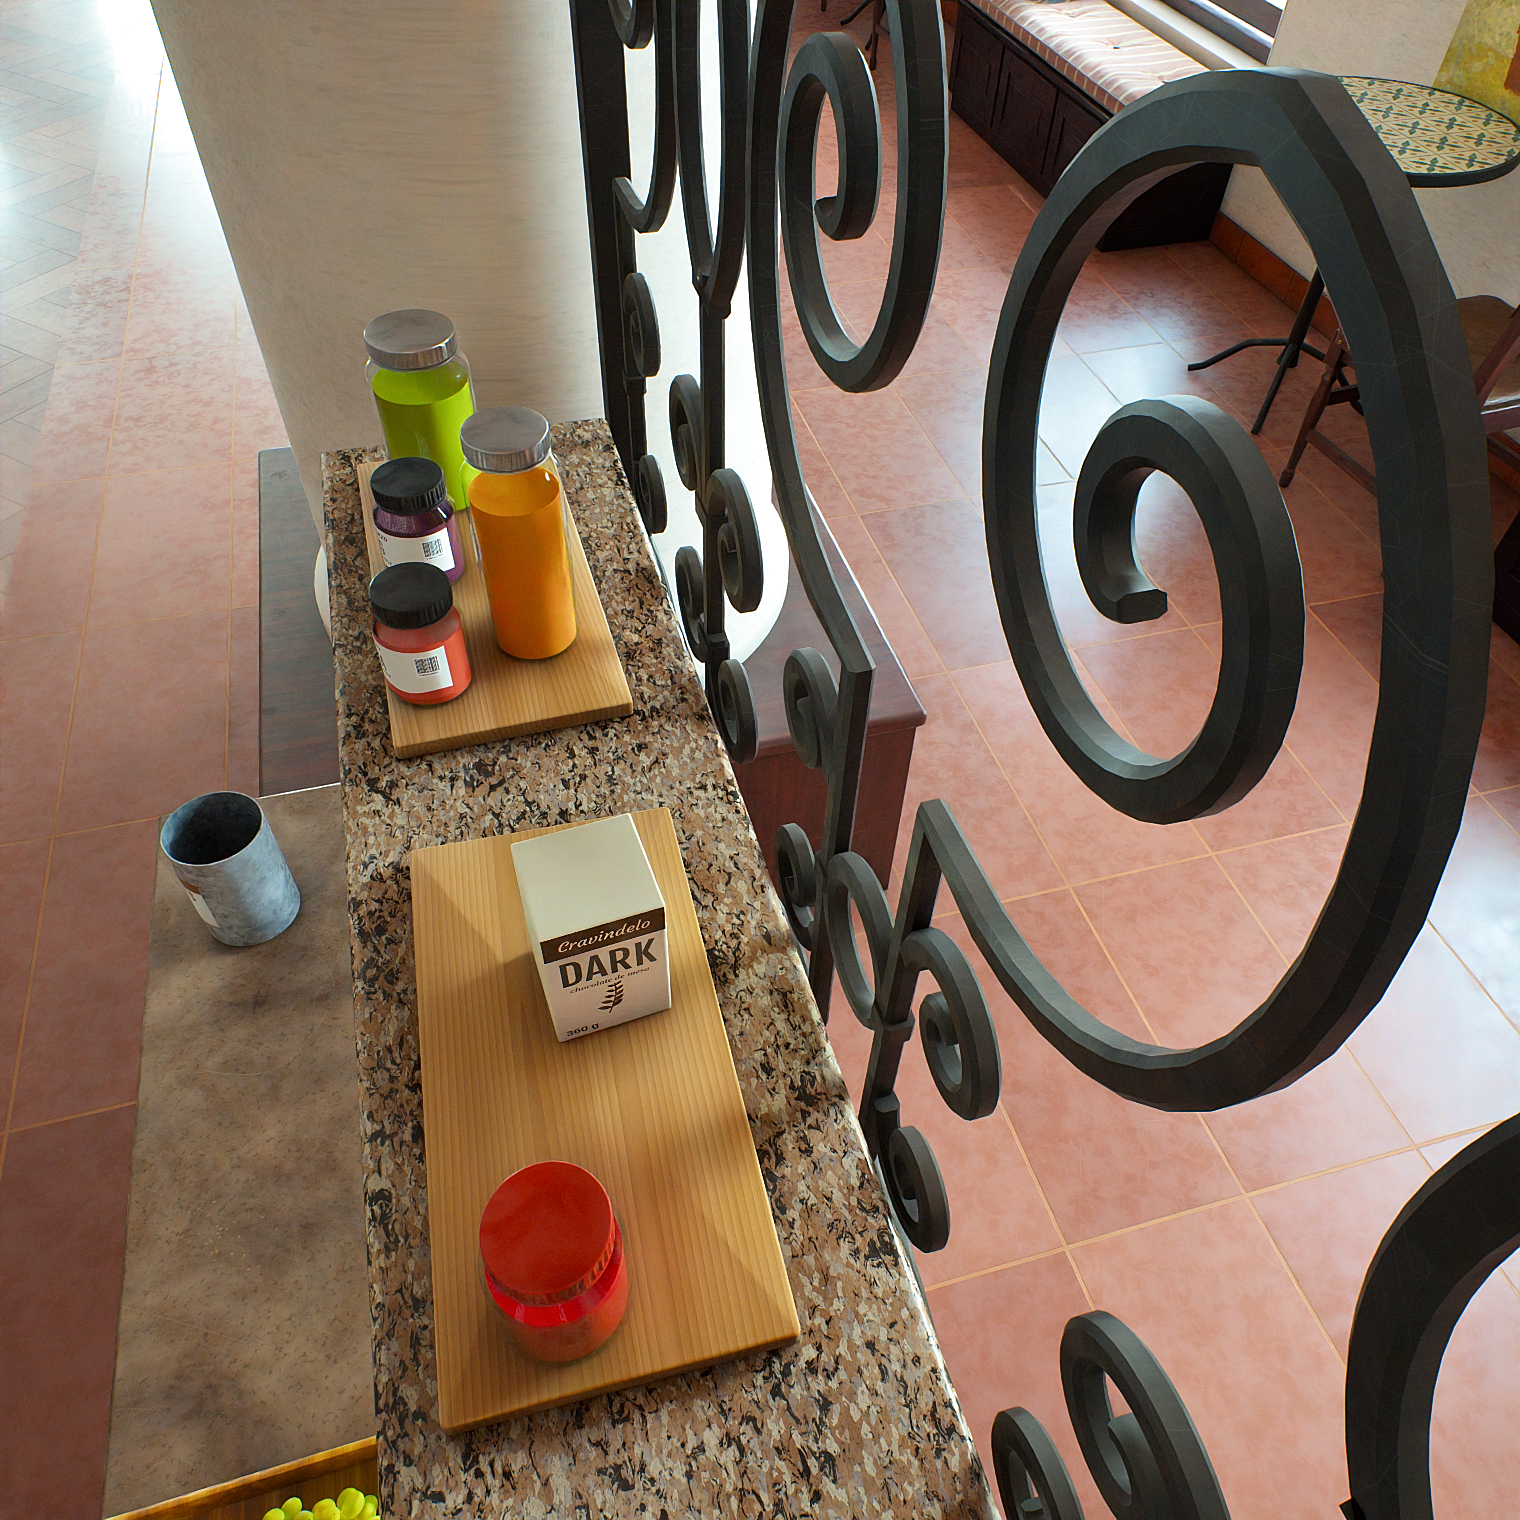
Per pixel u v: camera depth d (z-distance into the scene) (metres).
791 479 0.696
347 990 1.360
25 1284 1.718
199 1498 0.989
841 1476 0.598
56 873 2.210
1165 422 0.311
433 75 1.170
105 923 2.137
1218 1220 1.821
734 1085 0.723
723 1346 0.623
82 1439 1.588
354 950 0.802
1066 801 2.392
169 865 1.475
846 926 0.785
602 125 1.069
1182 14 4.288
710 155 1.347
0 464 3.087
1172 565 2.928
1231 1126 1.926
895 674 1.920
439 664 0.902
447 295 1.334
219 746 2.437
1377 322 0.236
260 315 1.499
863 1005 0.755
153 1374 1.087
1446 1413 1.651
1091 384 3.509
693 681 0.988
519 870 0.687
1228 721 0.308
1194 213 4.099
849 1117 0.728
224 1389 1.080
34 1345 1.664
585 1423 0.611
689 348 1.489
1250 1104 1.953
